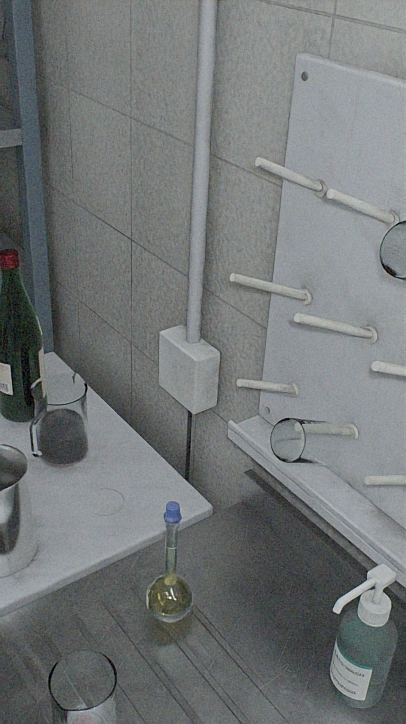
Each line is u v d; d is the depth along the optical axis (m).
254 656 0.963
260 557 1.103
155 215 1.201
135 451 1.335
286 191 0.907
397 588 0.983
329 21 0.811
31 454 1.316
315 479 0.977
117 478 1.274
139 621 1.000
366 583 0.818
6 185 1.660
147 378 1.380
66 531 1.168
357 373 0.897
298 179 0.825
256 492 1.153
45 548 1.137
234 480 1.235
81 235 1.433
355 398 0.912
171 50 1.048
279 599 1.041
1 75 1.520
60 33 1.282
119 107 1.197
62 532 1.165
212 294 1.135
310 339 0.948
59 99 1.351
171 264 1.204
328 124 0.823
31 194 1.451
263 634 0.991
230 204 1.038
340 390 0.930
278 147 0.930
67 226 1.471
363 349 0.877
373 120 0.773
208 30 0.933
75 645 0.965
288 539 1.119
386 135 0.765
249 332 1.086
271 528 1.148
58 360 1.569
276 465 0.991
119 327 1.413
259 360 1.086
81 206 1.399
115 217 1.308
